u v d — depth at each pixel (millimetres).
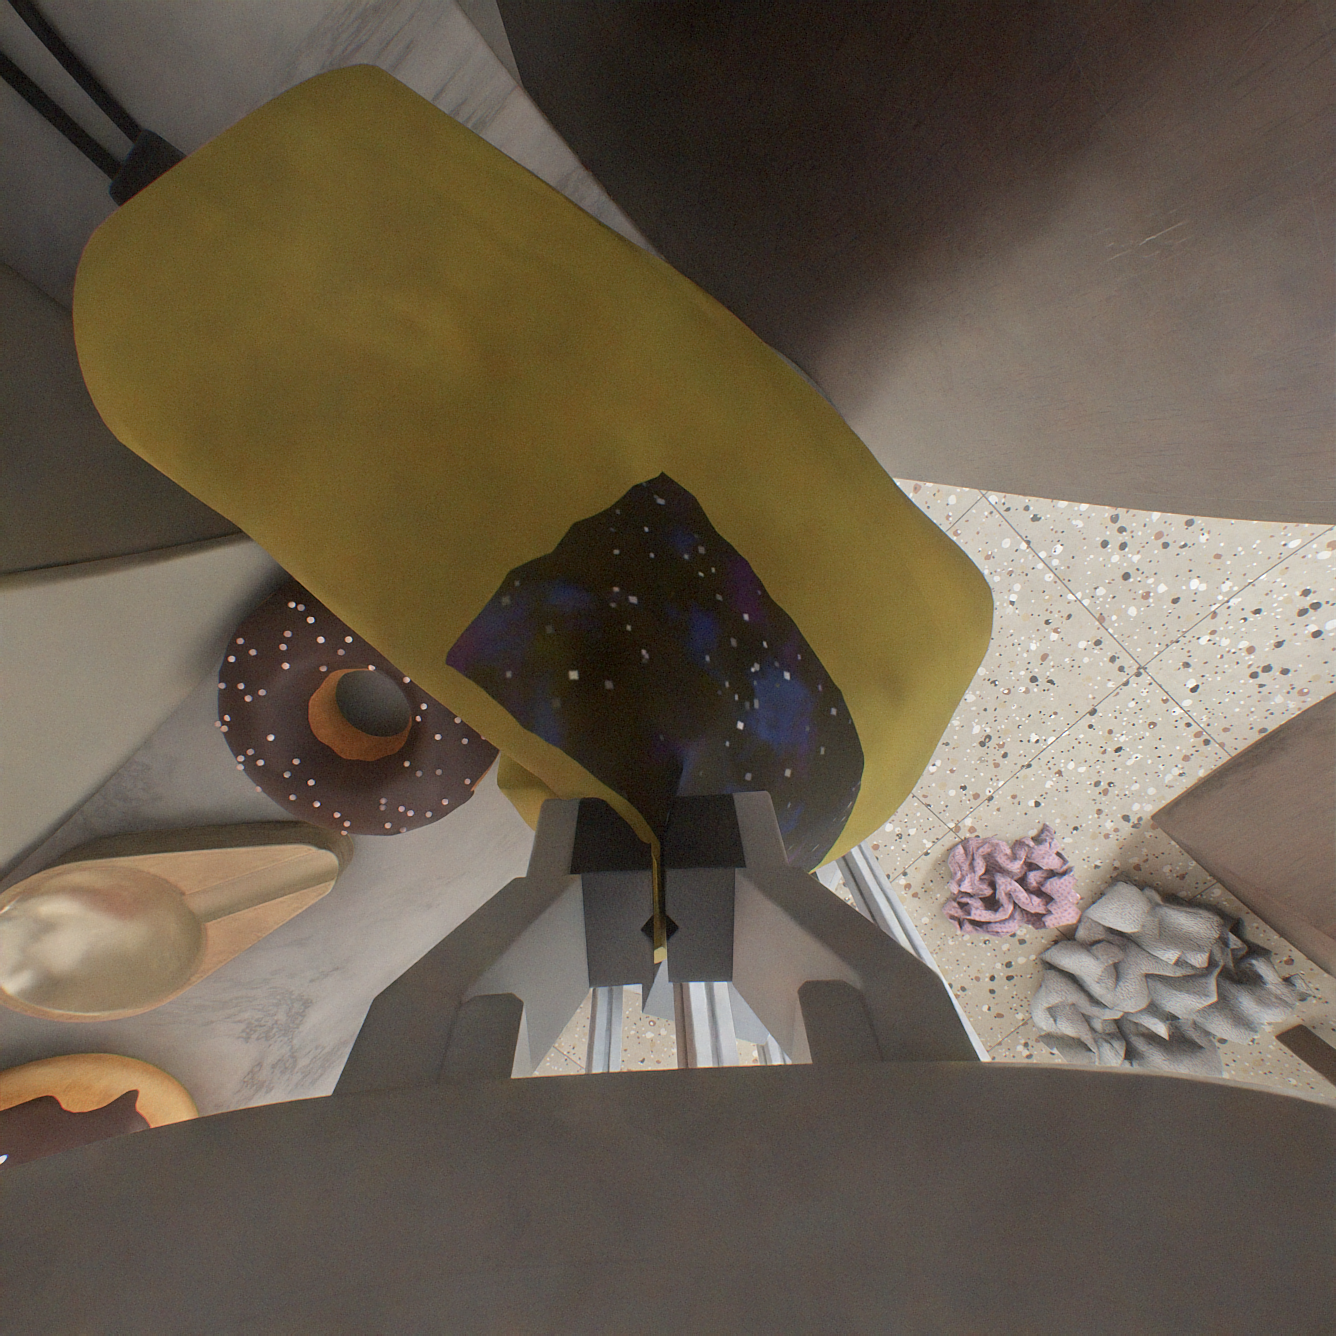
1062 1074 54
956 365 504
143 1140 53
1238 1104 54
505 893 82
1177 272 300
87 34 253
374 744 297
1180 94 257
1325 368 293
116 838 319
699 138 562
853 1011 66
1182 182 274
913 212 401
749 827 92
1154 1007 1341
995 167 329
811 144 434
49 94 256
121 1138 54
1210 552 1183
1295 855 1125
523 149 259
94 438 213
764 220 578
